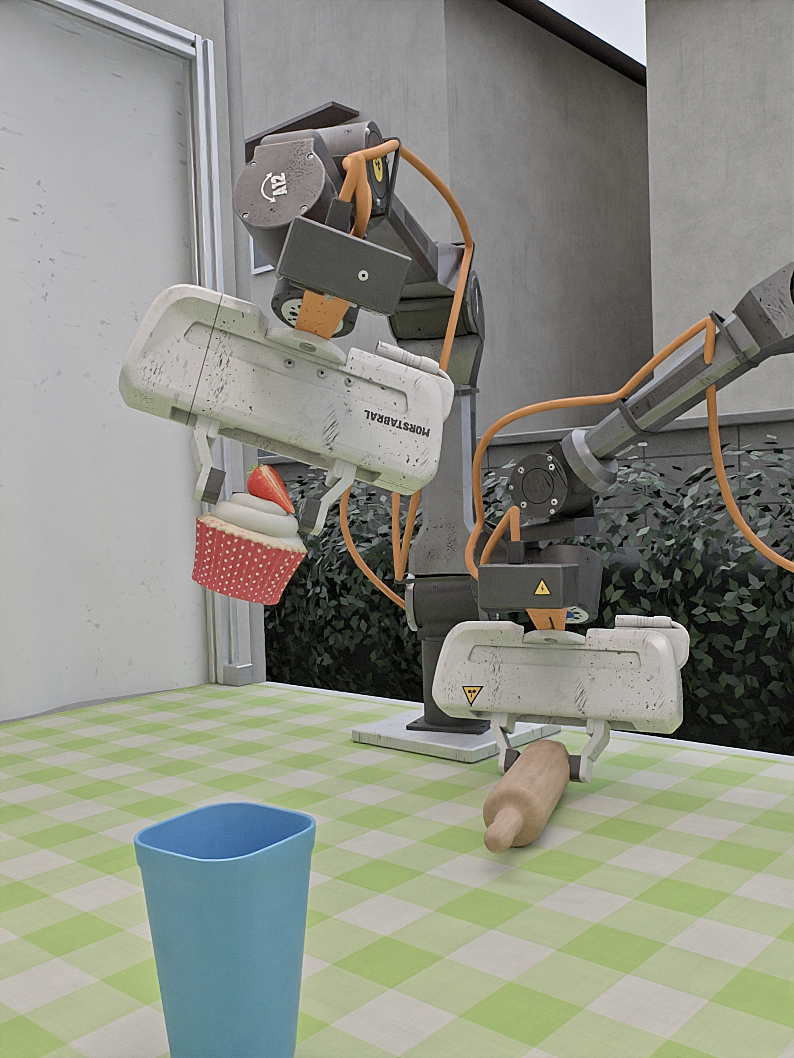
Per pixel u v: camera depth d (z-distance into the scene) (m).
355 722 1.051
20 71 1.154
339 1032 0.435
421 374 0.629
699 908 0.551
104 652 1.243
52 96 1.192
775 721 3.005
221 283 1.312
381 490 5.039
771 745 3.088
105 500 1.242
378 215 0.682
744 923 0.530
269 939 0.386
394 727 0.963
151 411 0.598
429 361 0.646
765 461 3.687
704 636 3.222
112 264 1.248
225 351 0.596
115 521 1.250
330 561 4.339
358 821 0.721
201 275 1.299
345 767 0.872
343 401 0.608
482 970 0.487
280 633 4.674
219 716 1.108
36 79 1.173
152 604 1.278
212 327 0.596
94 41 1.234
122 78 1.261
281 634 4.670
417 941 0.521
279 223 0.562
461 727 0.935
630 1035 0.424
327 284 0.520
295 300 0.618
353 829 0.704
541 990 0.465
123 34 1.227
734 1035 0.422
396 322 0.916
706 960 0.490
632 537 3.302
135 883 0.618
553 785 0.695
